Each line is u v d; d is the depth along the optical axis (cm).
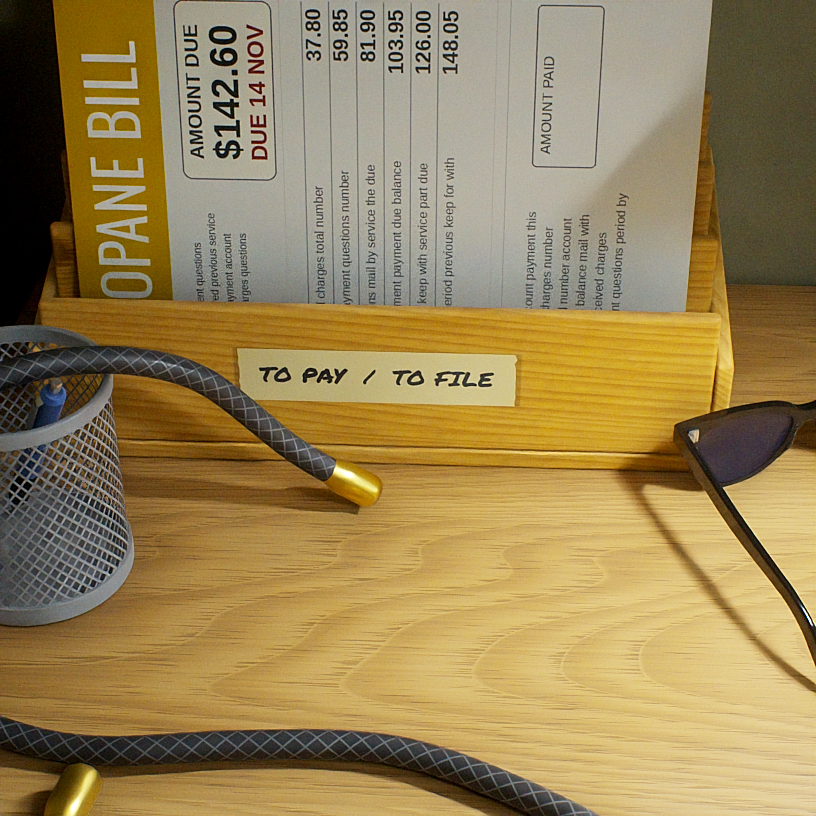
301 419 77.8
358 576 72.5
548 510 76.1
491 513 76.0
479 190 74.4
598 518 75.6
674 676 67.3
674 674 67.4
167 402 77.6
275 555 73.7
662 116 72.4
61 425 65.2
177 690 66.9
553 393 76.2
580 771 63.2
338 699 66.4
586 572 72.6
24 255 95.3
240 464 79.1
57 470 75.3
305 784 62.8
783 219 91.4
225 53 72.2
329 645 68.9
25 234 94.5
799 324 89.0
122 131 74.1
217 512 76.2
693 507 76.3
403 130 73.4
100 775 63.2
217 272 76.9
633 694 66.5
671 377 75.3
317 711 65.9
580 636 69.3
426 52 71.7
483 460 78.6
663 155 73.2
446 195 74.6
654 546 74.0
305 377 76.4
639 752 64.0
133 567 73.1
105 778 63.1
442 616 70.4
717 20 85.2
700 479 72.4
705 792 62.3
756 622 69.9
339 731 63.4
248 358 75.9
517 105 72.6
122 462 79.3
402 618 70.3
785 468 78.6
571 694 66.5
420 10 70.9
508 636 69.3
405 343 75.1
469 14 70.9
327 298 77.2
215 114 73.5
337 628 69.8
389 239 75.7
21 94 89.6
